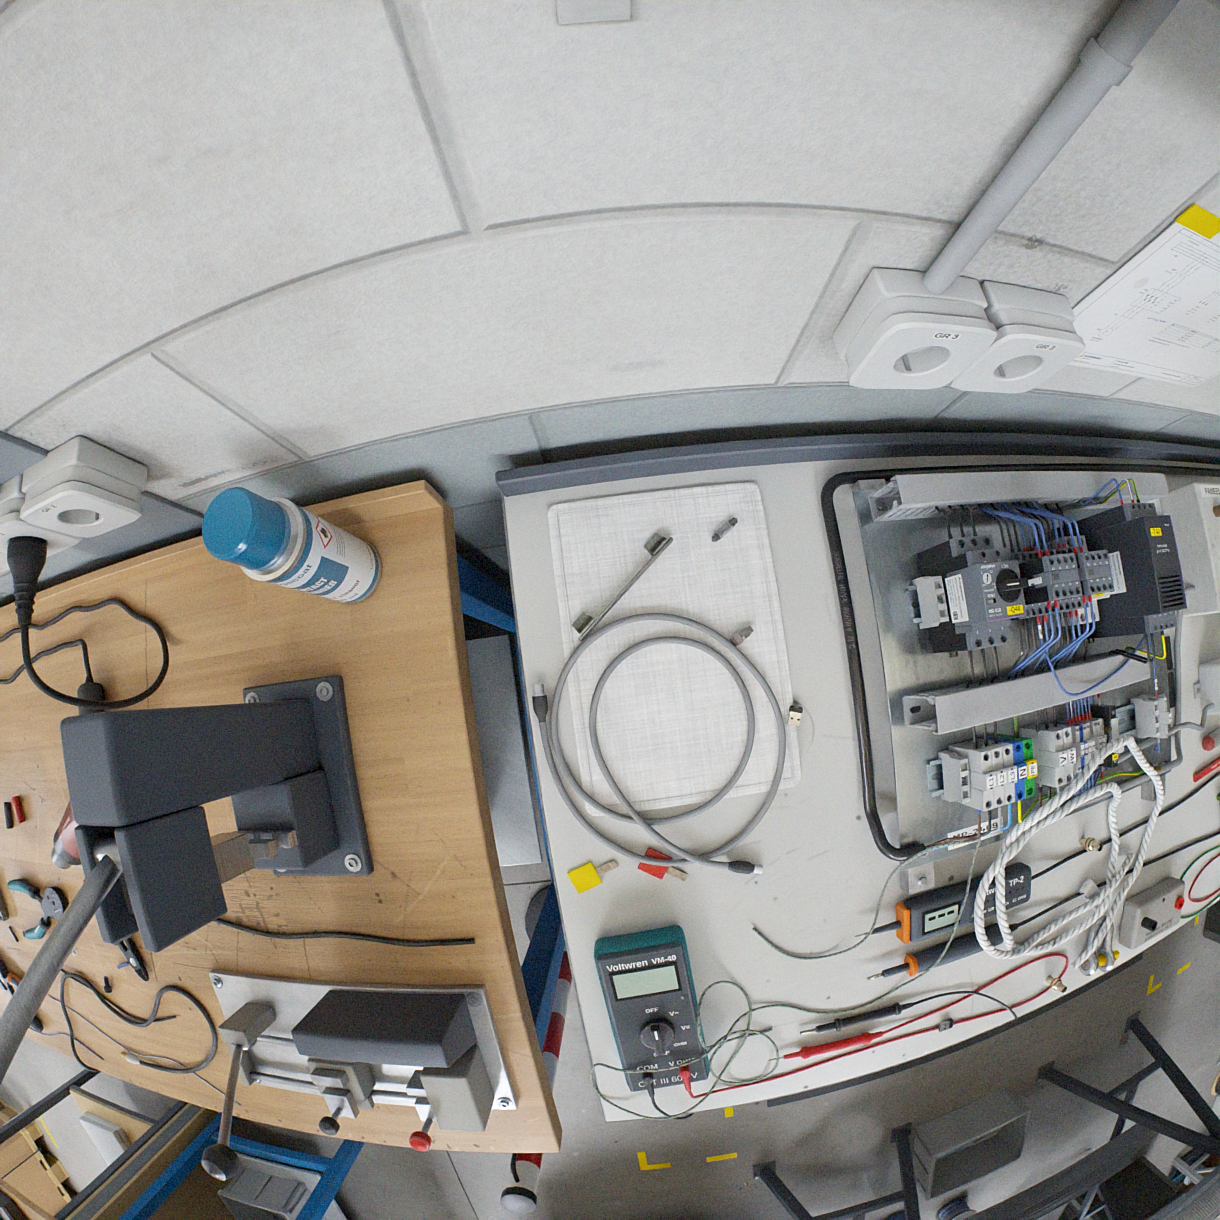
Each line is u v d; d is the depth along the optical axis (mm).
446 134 151
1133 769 475
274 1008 471
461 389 361
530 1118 478
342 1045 386
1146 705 452
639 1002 446
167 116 94
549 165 179
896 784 475
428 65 117
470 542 767
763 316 315
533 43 116
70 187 96
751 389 419
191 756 305
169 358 229
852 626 494
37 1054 1286
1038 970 486
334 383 314
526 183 188
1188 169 118
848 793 499
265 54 89
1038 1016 1341
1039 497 429
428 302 259
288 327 245
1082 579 367
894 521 489
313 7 78
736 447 476
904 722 478
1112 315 270
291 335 252
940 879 494
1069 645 397
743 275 271
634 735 499
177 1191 887
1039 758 444
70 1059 1295
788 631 507
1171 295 226
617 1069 445
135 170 108
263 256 187
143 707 501
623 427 469
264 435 352
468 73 124
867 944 490
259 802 410
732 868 485
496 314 283
